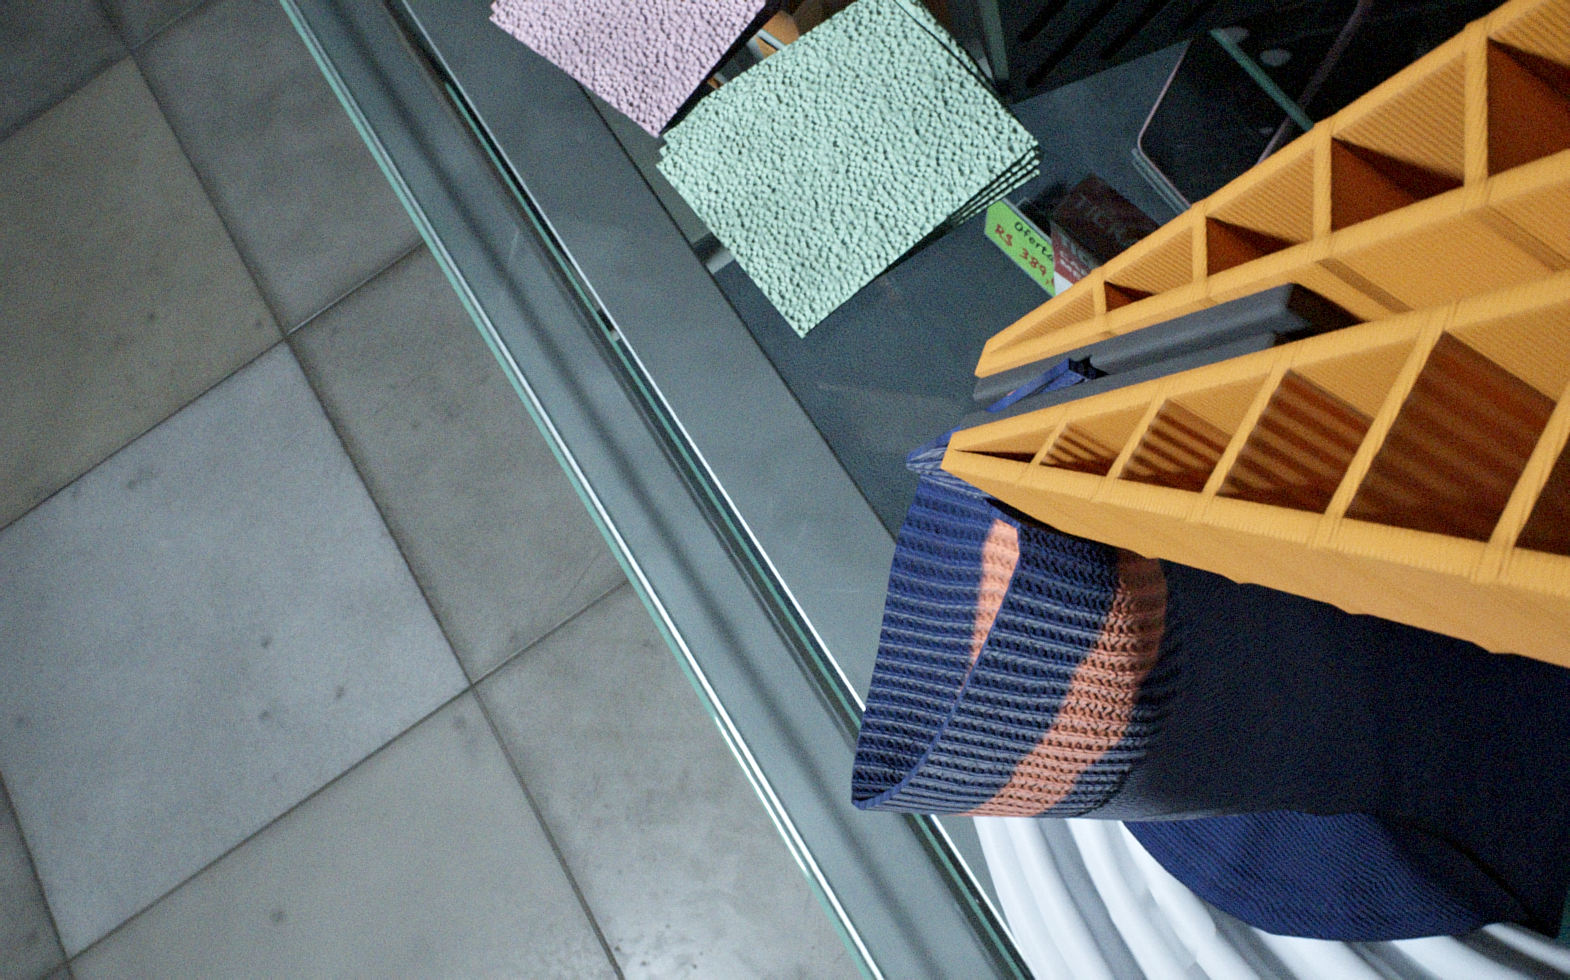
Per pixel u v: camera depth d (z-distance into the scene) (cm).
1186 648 12.1
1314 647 16.1
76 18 169.9
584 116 32.0
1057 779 12.9
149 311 154.5
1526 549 5.8
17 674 144.7
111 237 158.8
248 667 138.5
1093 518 9.5
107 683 141.8
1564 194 6.6
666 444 29.2
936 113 28.1
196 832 134.5
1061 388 9.7
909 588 12.7
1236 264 8.9
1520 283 6.4
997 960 24.9
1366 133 8.1
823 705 26.5
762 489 28.2
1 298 160.0
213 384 149.6
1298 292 8.0
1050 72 27.7
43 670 144.1
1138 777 13.1
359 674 135.3
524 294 30.9
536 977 122.3
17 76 169.4
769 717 26.7
